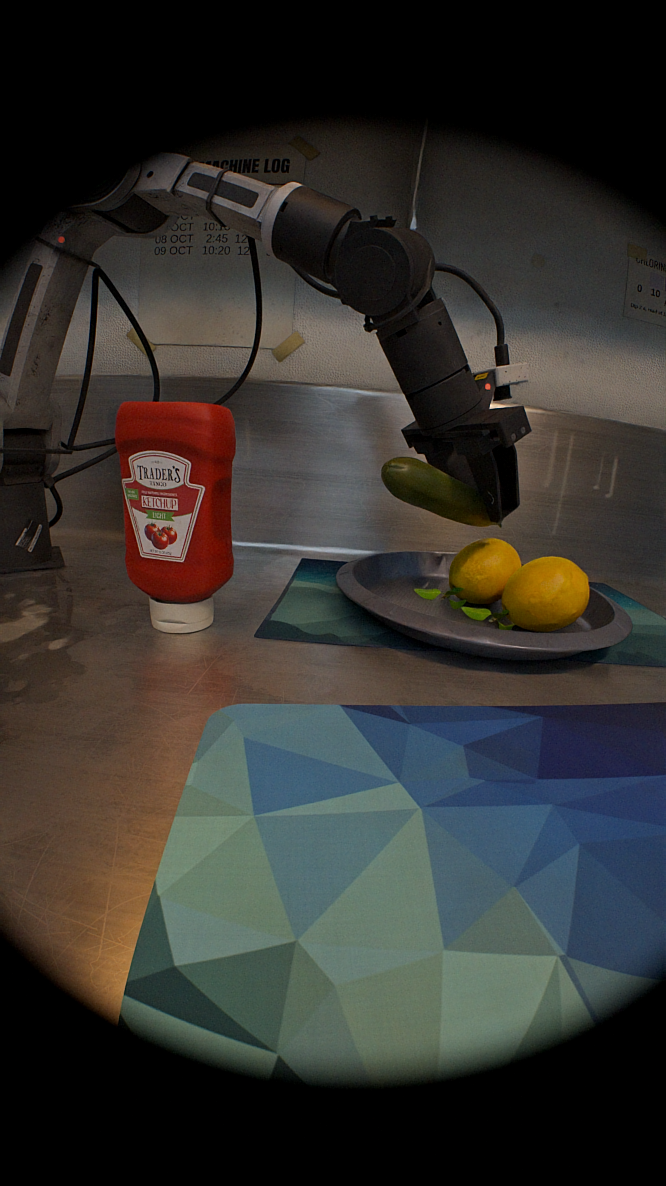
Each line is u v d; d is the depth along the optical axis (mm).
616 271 515
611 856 156
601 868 150
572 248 507
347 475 563
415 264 275
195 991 102
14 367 348
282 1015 99
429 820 171
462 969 114
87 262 344
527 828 169
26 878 125
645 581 609
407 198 490
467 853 156
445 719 241
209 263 514
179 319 537
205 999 100
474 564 411
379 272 276
